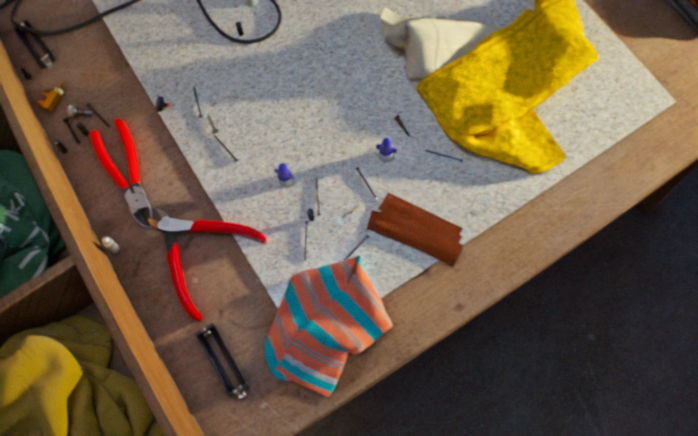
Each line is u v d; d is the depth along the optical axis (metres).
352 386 0.737
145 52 0.895
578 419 1.477
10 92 0.772
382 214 0.801
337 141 0.838
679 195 1.658
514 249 0.786
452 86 0.830
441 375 1.523
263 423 0.726
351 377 0.741
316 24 0.901
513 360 1.529
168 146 0.847
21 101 0.813
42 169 0.712
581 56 0.834
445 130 0.832
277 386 0.739
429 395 1.508
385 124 0.845
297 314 0.762
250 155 0.835
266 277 0.780
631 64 0.867
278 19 0.900
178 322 0.768
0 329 0.687
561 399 1.494
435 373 1.525
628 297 1.570
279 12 0.903
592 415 1.478
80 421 0.628
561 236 0.790
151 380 0.639
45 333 0.717
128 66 0.892
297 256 0.788
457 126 0.826
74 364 0.631
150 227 0.809
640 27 0.892
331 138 0.840
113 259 0.797
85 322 0.755
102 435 0.659
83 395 0.635
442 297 0.769
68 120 0.864
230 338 0.760
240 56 0.887
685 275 1.584
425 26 0.818
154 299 0.778
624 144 0.830
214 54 0.890
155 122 0.860
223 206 0.813
